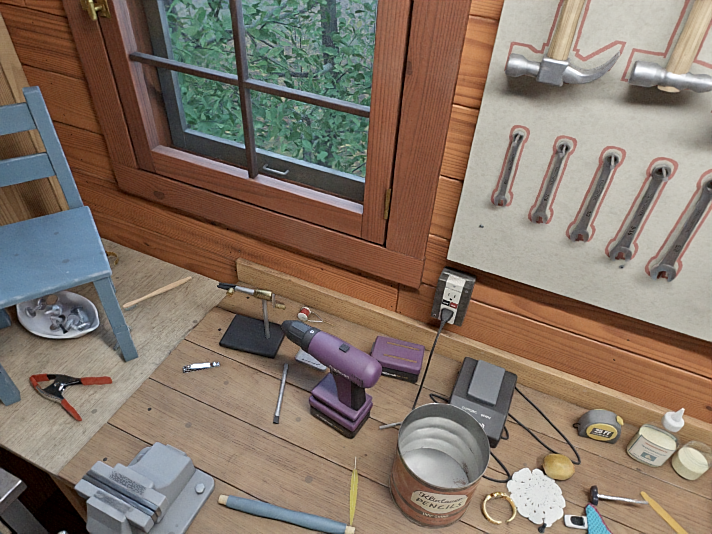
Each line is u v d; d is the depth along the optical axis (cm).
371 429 104.9
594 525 90.9
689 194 74.3
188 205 126.2
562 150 74.7
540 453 102.8
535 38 70.3
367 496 94.5
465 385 106.7
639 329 95.7
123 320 111.5
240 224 122.4
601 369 105.5
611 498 93.8
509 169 82.6
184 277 141.8
